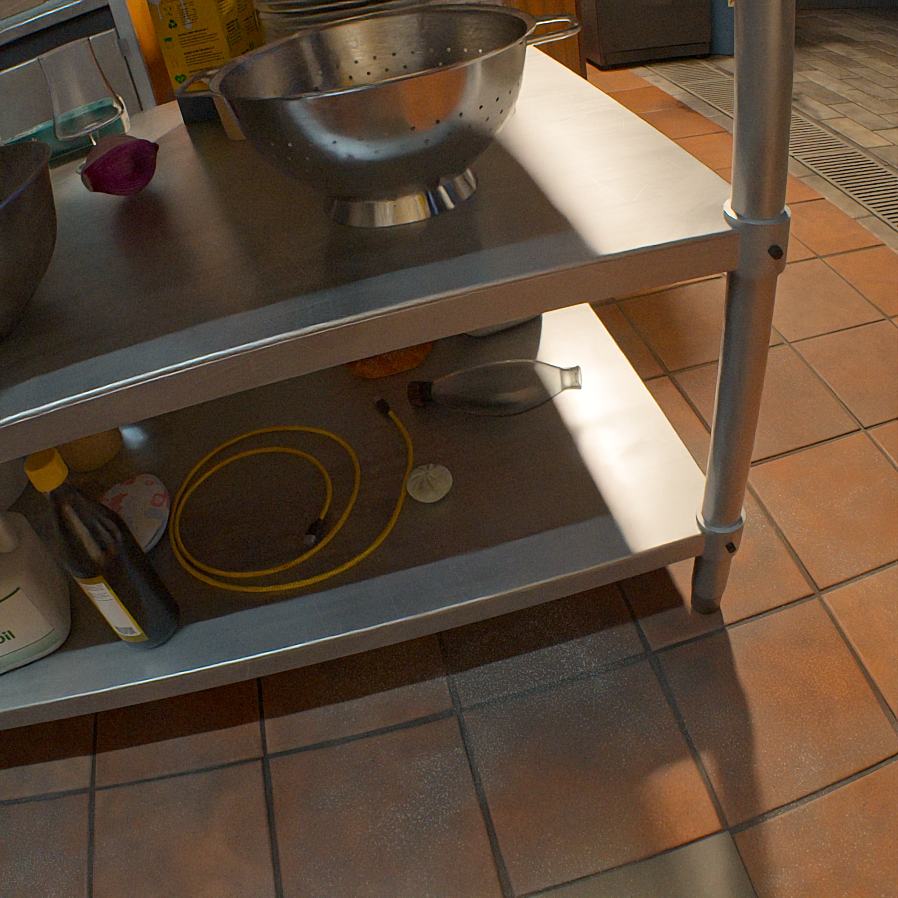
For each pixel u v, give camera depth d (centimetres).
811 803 61.0
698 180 53.1
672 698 72.0
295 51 57.5
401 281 48.0
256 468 84.5
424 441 83.4
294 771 72.4
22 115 173.9
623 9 200.1
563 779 67.8
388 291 47.4
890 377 99.1
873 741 63.6
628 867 60.4
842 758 63.2
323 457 84.1
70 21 164.6
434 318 47.2
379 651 81.4
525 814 65.9
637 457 76.7
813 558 80.3
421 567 70.9
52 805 71.8
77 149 87.8
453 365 92.4
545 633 79.8
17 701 65.6
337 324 46.0
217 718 77.8
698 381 104.8
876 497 84.5
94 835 68.9
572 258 47.0
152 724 78.1
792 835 59.2
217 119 83.5
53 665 68.4
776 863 57.7
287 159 47.9
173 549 76.7
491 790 68.2
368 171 47.5
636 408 81.9
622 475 75.2
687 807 63.4
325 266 51.2
